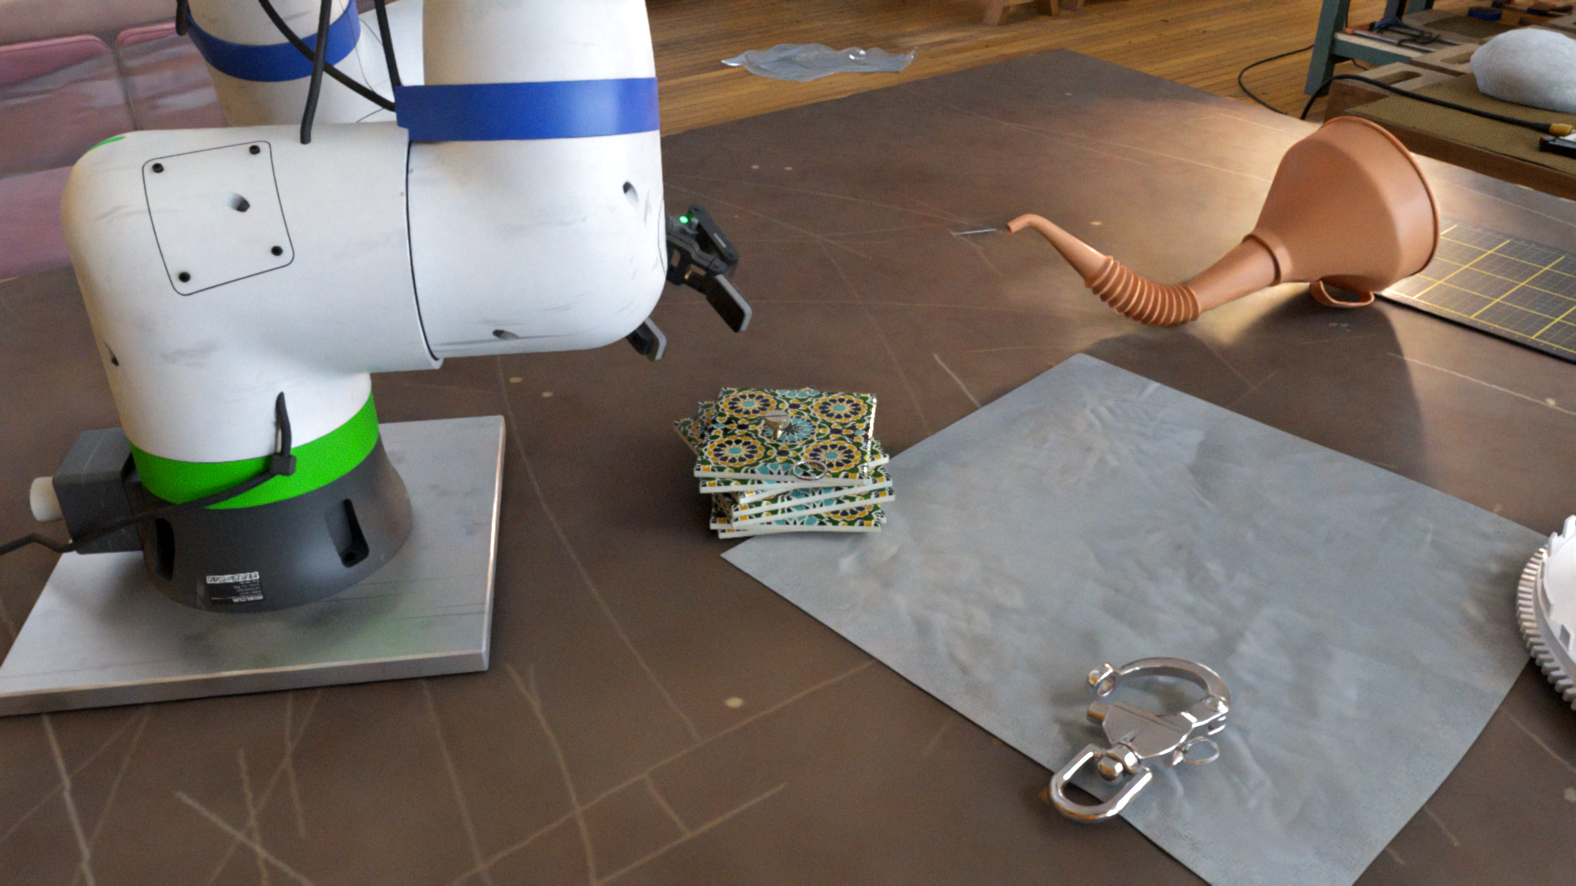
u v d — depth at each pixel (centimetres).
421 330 69.2
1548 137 223.5
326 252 66.1
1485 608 77.8
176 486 72.2
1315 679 72.5
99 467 75.3
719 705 71.0
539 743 68.5
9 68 265.4
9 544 79.2
